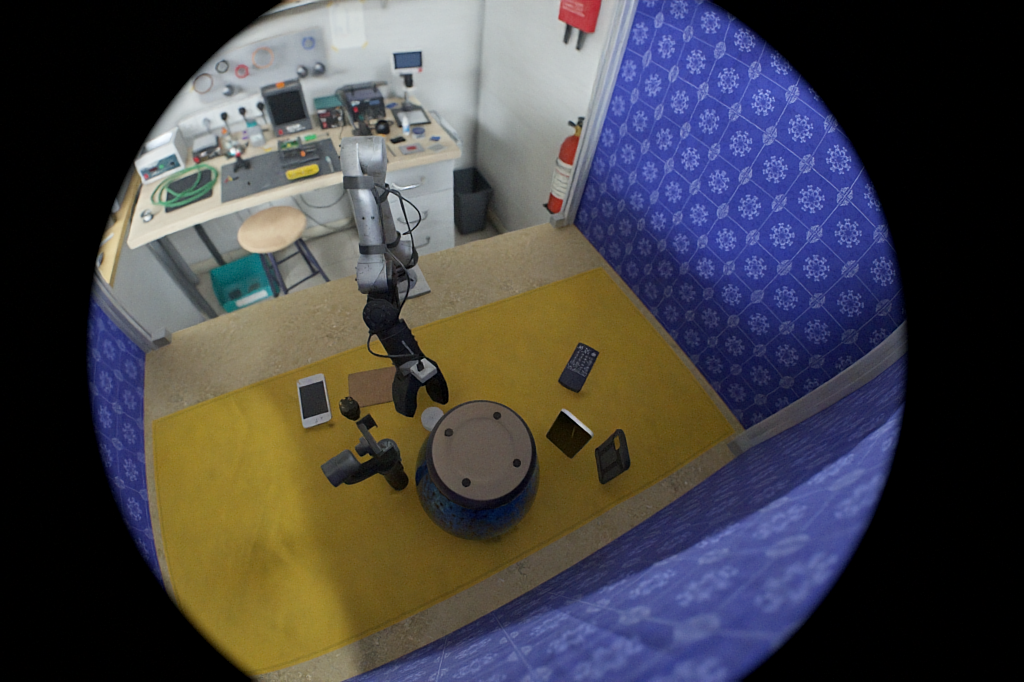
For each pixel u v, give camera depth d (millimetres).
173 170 1235
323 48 1366
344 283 1029
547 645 298
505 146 1854
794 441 543
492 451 578
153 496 667
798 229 607
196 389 813
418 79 1691
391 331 713
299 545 662
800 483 322
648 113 813
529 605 519
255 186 1203
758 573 204
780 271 670
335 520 696
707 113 682
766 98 559
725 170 699
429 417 808
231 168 1261
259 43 1211
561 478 782
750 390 829
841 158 482
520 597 631
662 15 658
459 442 582
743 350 814
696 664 147
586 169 1075
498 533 651
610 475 723
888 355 492
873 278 506
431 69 1677
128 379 733
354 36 1399
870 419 334
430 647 550
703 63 637
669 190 849
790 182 588
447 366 909
